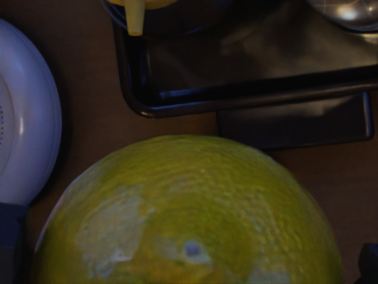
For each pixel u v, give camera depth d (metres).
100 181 0.154
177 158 0.151
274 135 0.347
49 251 0.154
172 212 0.143
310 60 0.353
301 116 0.344
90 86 0.387
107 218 0.147
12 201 0.375
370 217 0.356
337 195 0.359
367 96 0.337
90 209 0.150
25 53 0.371
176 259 0.136
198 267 0.135
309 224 0.152
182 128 0.376
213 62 0.365
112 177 0.152
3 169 0.370
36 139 0.368
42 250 0.158
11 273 0.149
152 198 0.146
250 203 0.147
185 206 0.144
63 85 0.390
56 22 0.389
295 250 0.147
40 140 0.369
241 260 0.141
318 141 0.343
